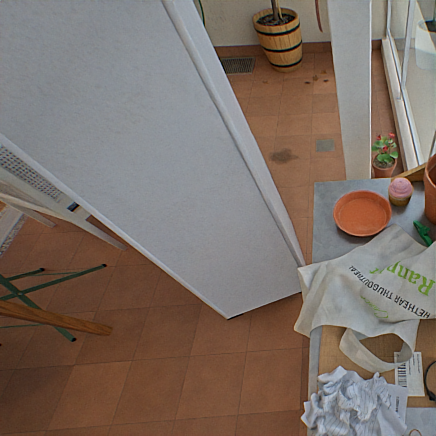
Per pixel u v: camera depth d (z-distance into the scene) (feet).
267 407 3.866
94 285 4.798
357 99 1.882
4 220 5.489
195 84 1.863
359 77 1.751
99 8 1.468
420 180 2.084
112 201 2.224
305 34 8.172
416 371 1.424
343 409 1.214
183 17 1.709
